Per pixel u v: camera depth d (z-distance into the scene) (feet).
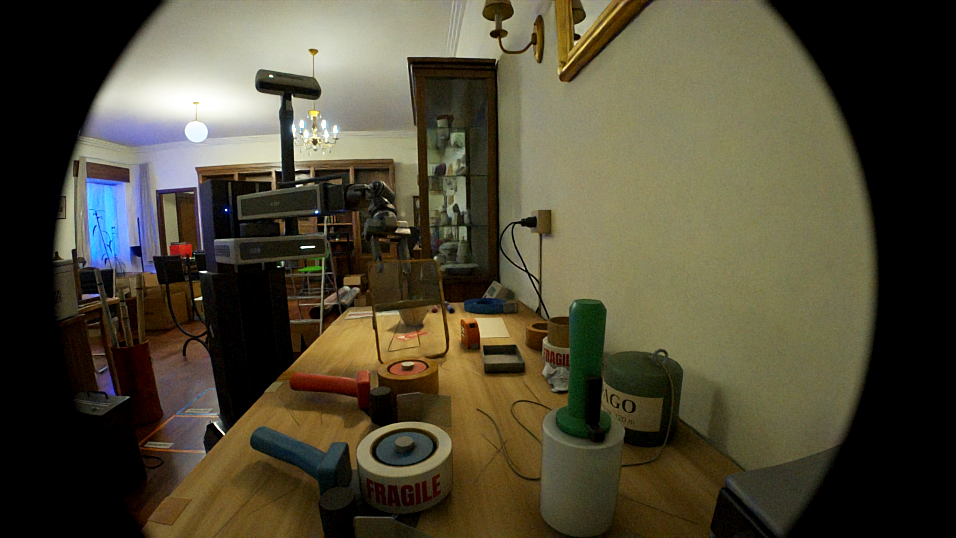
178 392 7.441
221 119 19.456
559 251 3.522
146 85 13.319
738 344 1.429
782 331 1.210
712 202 1.553
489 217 6.339
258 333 4.678
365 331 3.504
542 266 4.061
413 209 25.251
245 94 16.211
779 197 1.200
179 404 6.880
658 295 1.999
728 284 1.482
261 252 3.928
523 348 2.908
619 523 1.106
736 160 1.392
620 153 2.328
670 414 1.482
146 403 5.987
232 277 4.371
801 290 1.127
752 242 1.342
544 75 3.690
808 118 1.029
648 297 2.097
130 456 4.202
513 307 4.171
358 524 0.961
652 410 1.493
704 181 1.593
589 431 1.011
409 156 25.181
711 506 1.126
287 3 9.538
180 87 14.306
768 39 1.123
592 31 2.438
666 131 1.839
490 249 6.420
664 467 1.373
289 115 4.553
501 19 3.641
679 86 1.696
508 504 1.230
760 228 1.299
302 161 23.112
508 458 1.502
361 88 16.757
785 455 1.158
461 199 12.920
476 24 7.953
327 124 22.289
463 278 6.427
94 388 4.970
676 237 1.823
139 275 6.033
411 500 1.169
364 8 10.234
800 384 1.123
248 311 4.557
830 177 0.978
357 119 21.621
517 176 5.008
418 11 10.585
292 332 10.359
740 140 1.359
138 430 5.726
